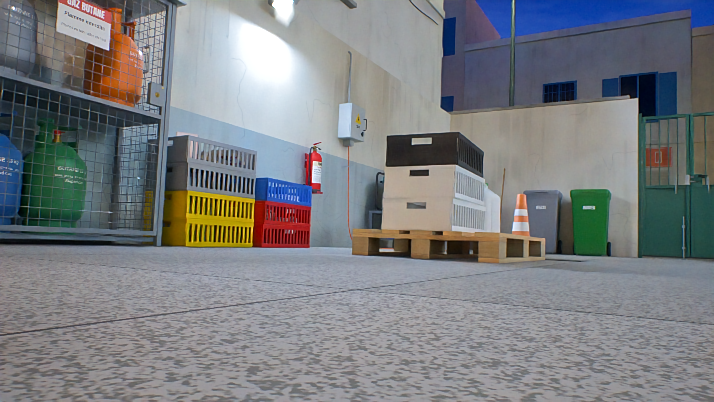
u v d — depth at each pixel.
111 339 0.385
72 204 2.498
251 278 0.986
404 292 0.835
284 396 0.264
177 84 3.598
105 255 1.640
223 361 0.332
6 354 0.327
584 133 7.446
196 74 3.748
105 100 2.634
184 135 3.161
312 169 4.804
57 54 2.872
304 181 4.912
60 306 0.536
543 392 0.291
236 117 4.109
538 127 7.775
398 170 2.759
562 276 1.506
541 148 7.727
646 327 0.557
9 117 2.657
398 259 2.381
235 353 0.356
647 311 0.708
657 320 0.618
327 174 5.260
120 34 2.884
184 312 0.530
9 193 2.326
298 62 4.831
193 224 3.154
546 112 7.735
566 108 7.598
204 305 0.588
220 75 3.957
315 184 4.799
